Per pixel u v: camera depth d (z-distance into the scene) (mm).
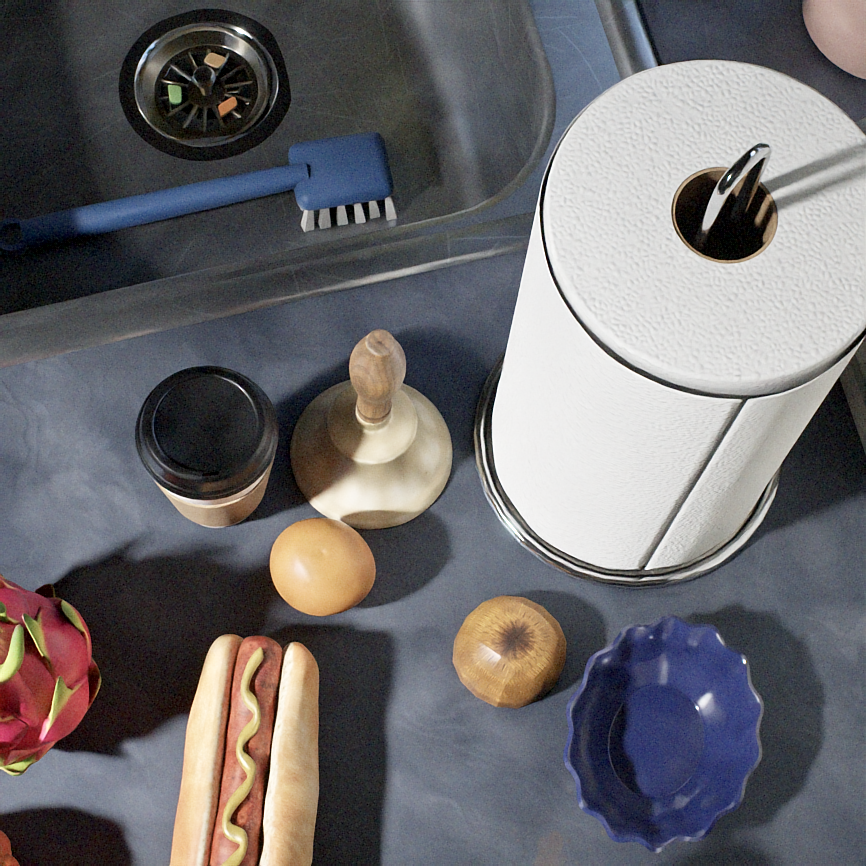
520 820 1002
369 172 1248
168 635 1024
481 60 1261
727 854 1000
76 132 1291
